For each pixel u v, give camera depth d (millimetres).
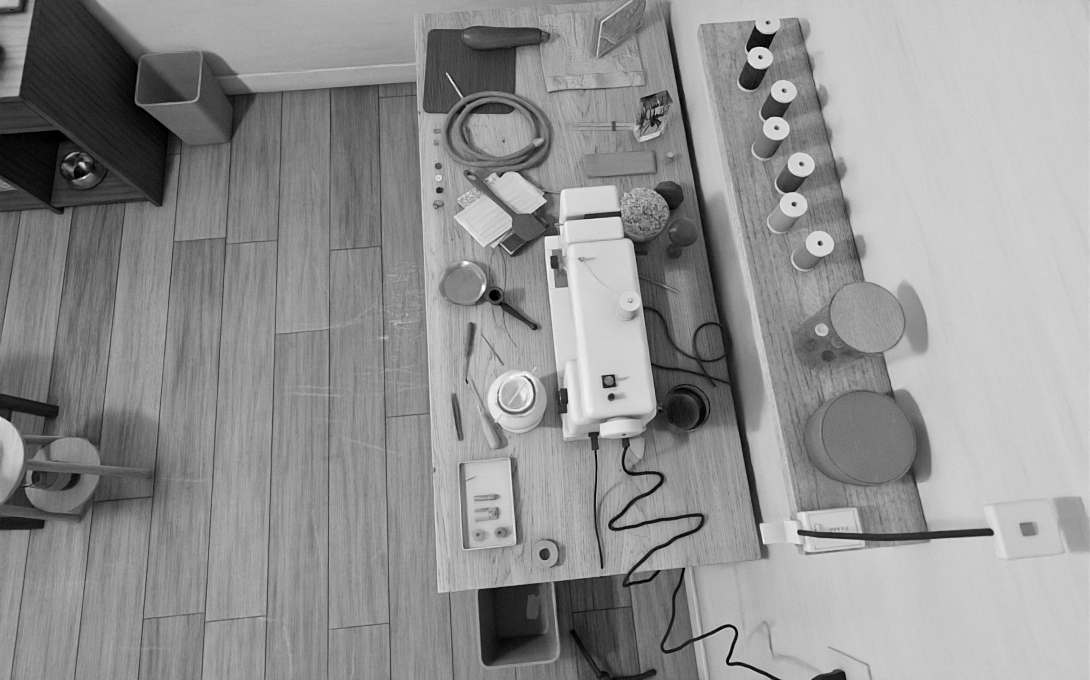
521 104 1351
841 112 737
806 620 973
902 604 701
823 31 761
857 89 699
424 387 1935
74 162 2050
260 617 1744
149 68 2001
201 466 1858
